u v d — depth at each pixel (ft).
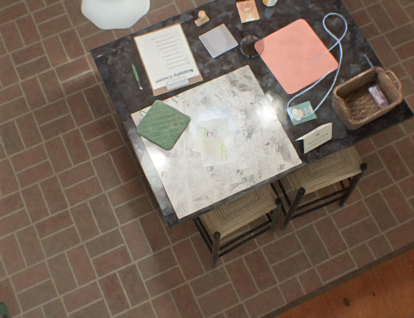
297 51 8.362
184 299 10.171
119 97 8.127
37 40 11.932
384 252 10.439
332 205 10.736
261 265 10.368
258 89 8.155
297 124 7.984
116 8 5.497
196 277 10.300
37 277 10.303
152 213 10.694
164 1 12.239
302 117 7.989
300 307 10.119
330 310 10.100
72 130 11.253
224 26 8.486
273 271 10.332
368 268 10.334
